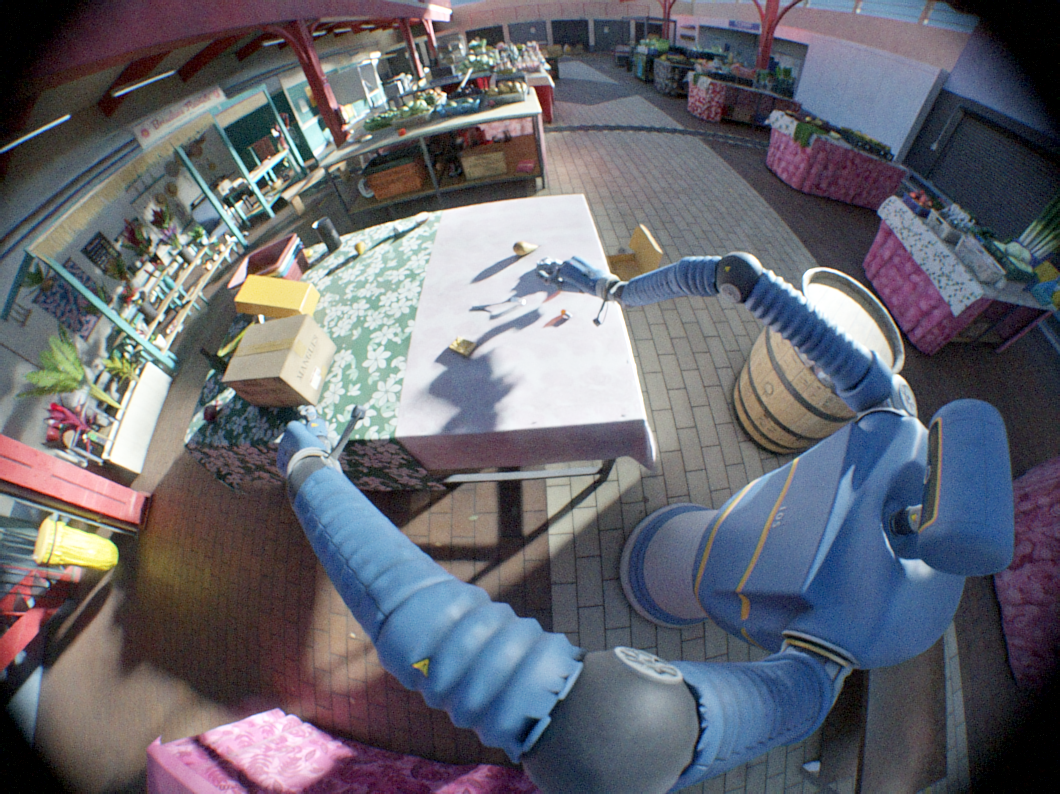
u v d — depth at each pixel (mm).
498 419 996
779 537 491
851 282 1035
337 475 347
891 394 395
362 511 276
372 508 302
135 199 2810
